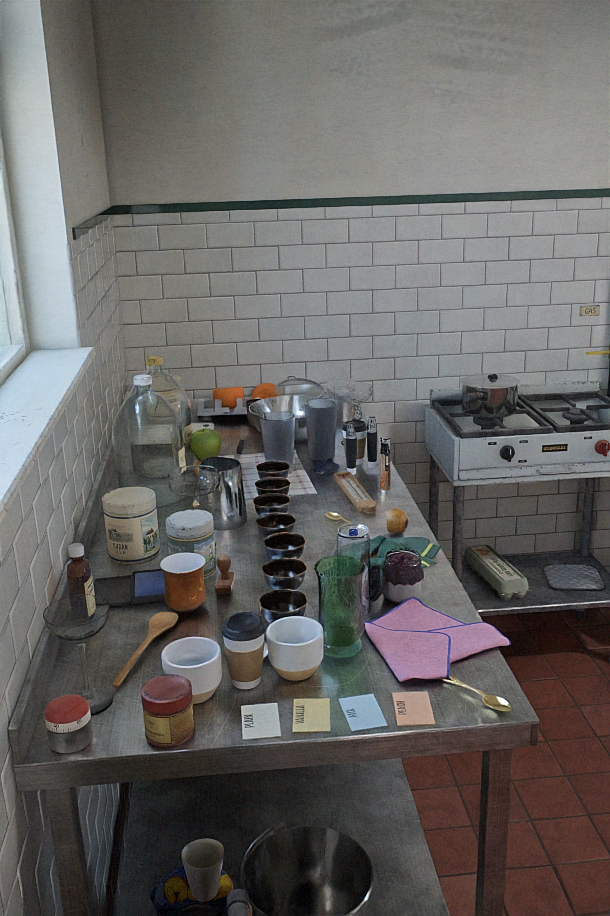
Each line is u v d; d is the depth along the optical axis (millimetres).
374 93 2743
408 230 2888
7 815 1186
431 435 2950
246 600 1645
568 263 2977
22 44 1803
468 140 2817
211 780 2227
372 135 2783
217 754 1247
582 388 3040
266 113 2731
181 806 2142
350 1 2652
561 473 2684
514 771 2527
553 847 2253
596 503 3283
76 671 1436
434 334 3011
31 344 2002
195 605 1593
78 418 1929
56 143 1875
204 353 2954
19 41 1801
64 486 1730
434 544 1850
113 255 2759
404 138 2796
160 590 1661
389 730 1269
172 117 2709
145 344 2925
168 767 1246
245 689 1375
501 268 2960
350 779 2216
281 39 2667
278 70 2695
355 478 2188
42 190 1898
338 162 2800
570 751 2603
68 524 1748
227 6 2624
